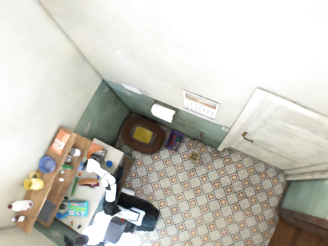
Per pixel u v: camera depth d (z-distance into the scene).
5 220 1.794
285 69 0.907
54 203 2.204
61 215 2.532
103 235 1.931
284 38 0.745
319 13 0.576
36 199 1.914
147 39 1.232
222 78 1.269
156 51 1.324
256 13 0.704
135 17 1.068
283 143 2.077
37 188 1.847
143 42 1.286
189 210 3.127
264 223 2.921
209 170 3.249
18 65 1.387
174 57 1.297
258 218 2.954
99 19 1.234
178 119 2.686
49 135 2.000
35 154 1.905
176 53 1.241
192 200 3.162
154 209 3.036
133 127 3.520
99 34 1.430
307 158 2.150
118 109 3.169
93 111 2.573
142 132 3.458
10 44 1.262
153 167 3.373
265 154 2.766
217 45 0.995
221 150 3.200
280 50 0.815
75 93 2.128
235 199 3.080
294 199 2.567
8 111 1.456
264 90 1.149
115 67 1.934
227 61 1.080
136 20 1.091
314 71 0.817
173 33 1.064
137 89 2.263
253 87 1.192
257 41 0.837
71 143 2.020
